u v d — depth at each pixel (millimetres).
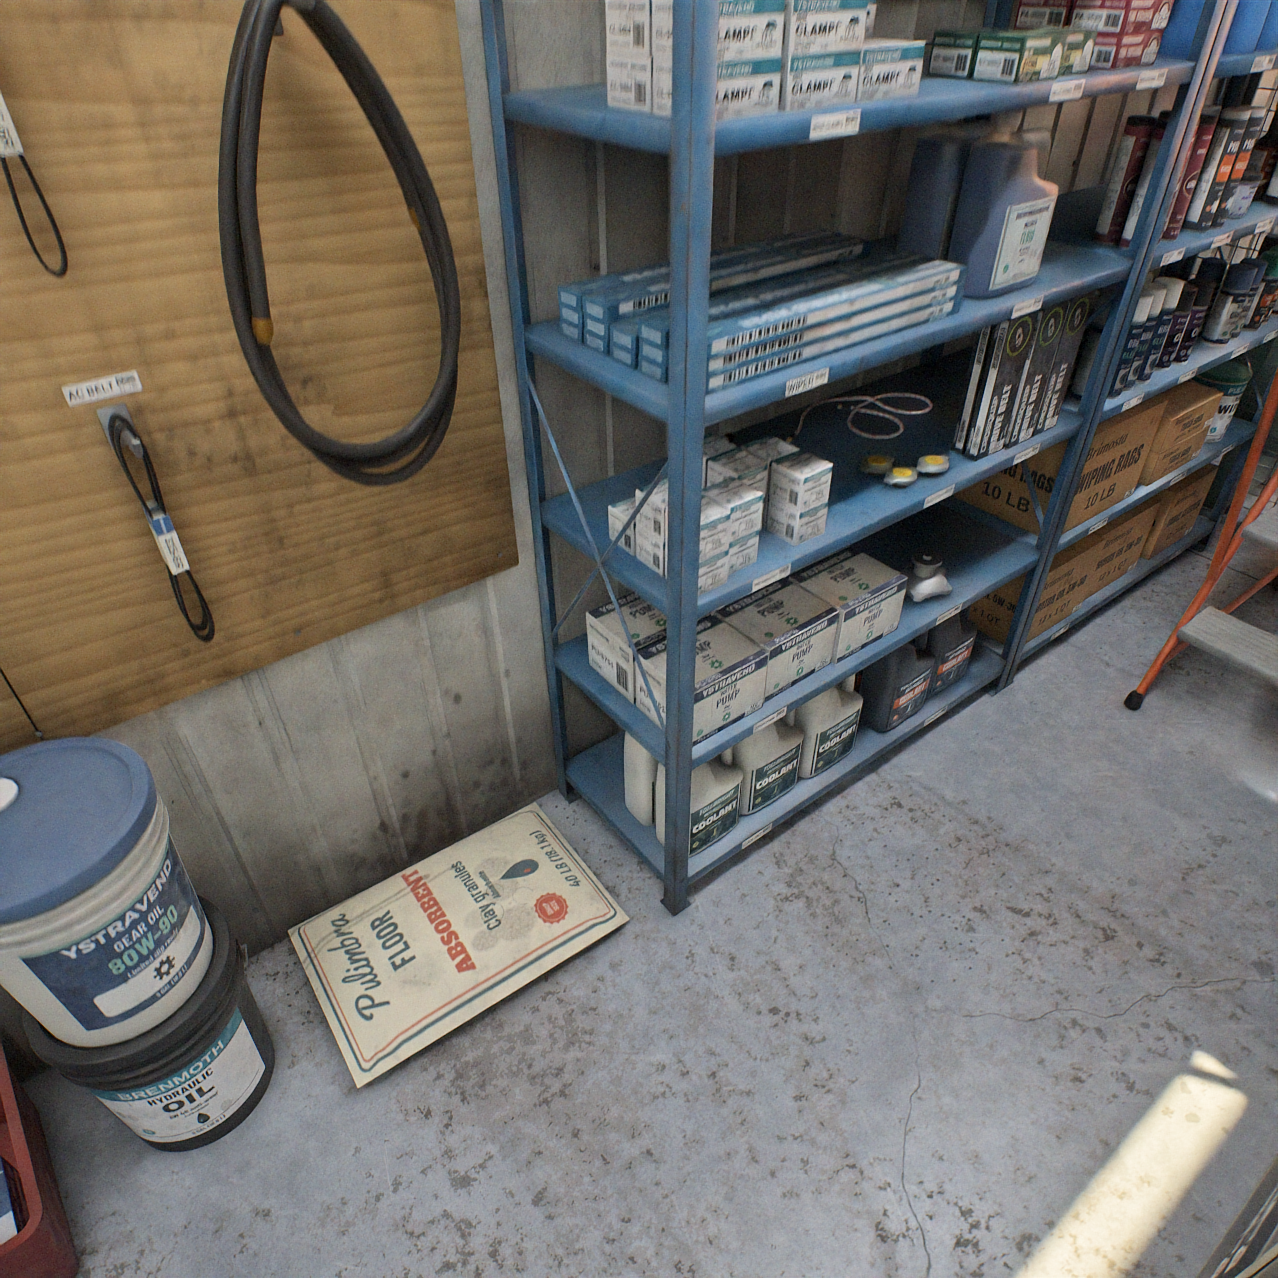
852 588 1836
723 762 1884
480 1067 1649
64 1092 1616
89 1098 1608
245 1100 1557
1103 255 1799
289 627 1486
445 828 2013
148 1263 1402
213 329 1189
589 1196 1475
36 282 1045
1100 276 1698
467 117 1258
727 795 1857
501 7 1218
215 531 1327
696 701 1598
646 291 1372
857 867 2002
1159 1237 1419
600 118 1099
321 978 1728
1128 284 1774
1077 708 2415
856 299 1334
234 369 1231
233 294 1093
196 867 1634
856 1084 1618
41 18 936
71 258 1055
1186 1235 1421
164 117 1043
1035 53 1299
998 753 2282
